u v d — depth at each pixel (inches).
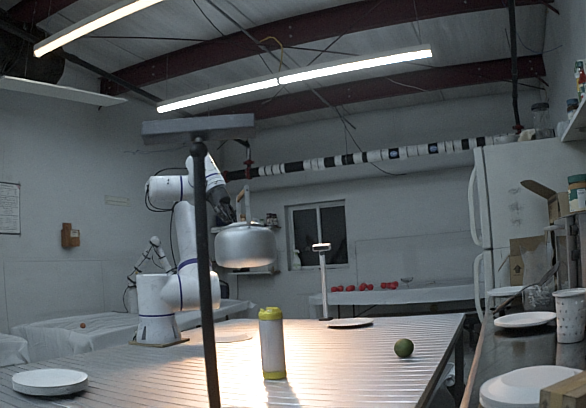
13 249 143.33
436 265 219.17
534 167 96.36
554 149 94.66
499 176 99.53
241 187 267.61
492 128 215.57
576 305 43.45
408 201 227.21
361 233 235.37
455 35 162.15
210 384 26.33
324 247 100.02
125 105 204.20
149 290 76.81
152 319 76.25
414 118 231.71
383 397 42.48
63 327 123.48
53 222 161.70
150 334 75.40
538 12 141.26
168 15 144.66
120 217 195.57
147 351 71.01
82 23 109.59
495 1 128.37
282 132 260.15
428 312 206.27
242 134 28.24
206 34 160.61
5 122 144.15
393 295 194.77
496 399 29.34
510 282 88.00
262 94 216.90
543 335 49.78
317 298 206.20
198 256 27.25
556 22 126.99
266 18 152.82
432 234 221.17
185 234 87.52
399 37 164.80
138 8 103.16
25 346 95.90
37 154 157.24
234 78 196.56
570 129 82.01
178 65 173.33
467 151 219.92
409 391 43.36
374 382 48.14
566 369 30.48
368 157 203.32
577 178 60.55
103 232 185.34
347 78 202.41
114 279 187.73
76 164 175.12
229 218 68.08
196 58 170.16
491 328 59.66
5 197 142.42
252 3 142.57
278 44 156.80
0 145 141.79
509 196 98.29
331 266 246.58
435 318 86.72
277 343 52.97
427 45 131.87
